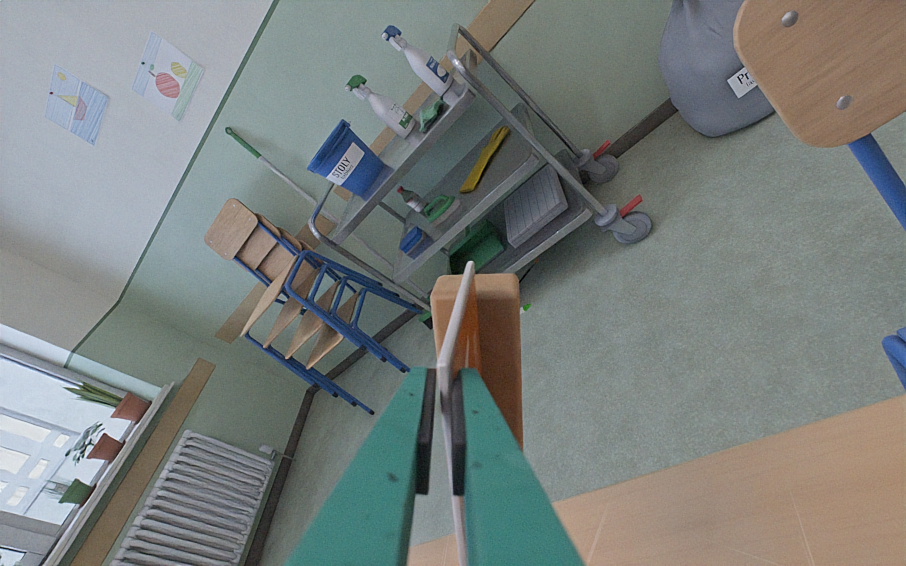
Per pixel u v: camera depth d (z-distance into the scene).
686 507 0.248
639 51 1.576
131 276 2.477
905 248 0.876
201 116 1.817
